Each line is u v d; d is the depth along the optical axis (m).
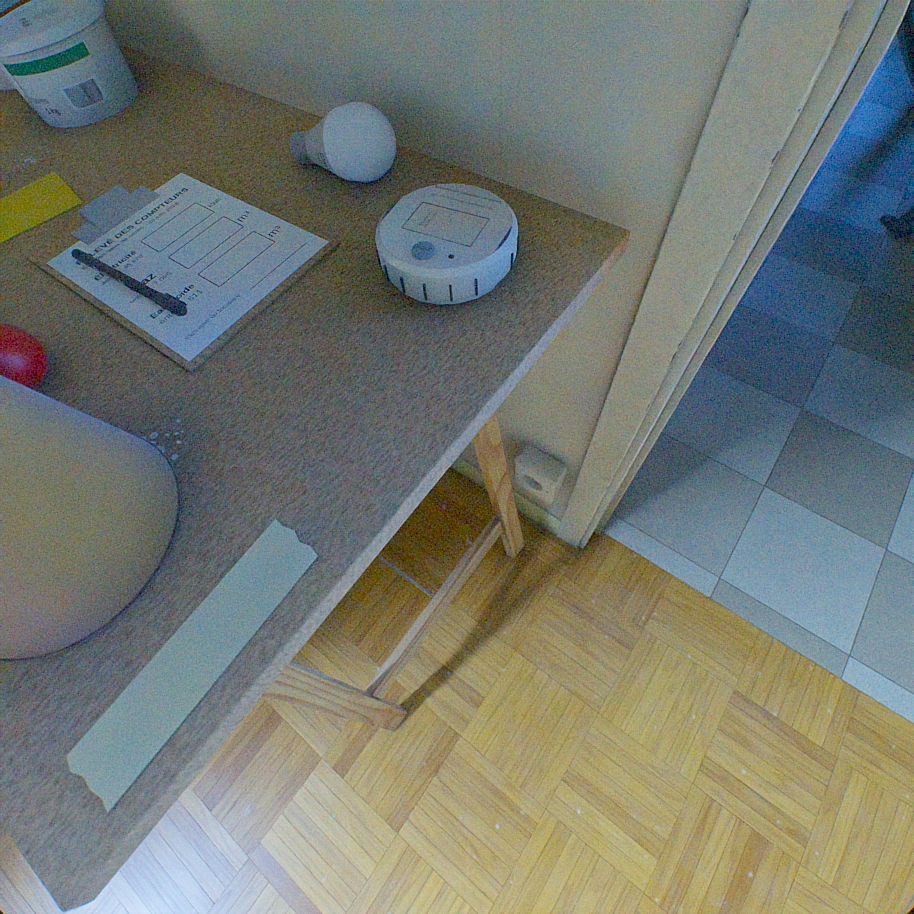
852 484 1.042
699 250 0.372
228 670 0.240
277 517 0.279
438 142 0.462
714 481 1.068
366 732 0.878
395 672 0.778
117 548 0.244
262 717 0.901
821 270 1.352
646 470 1.092
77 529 0.224
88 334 0.364
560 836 0.785
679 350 0.468
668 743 0.837
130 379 0.339
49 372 0.347
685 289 0.404
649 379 0.511
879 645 0.887
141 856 0.809
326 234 0.401
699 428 1.134
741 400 1.164
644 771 0.820
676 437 1.127
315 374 0.329
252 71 0.548
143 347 0.353
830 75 0.260
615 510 1.051
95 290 0.382
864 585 0.940
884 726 0.826
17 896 0.784
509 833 0.792
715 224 0.350
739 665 0.888
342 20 0.426
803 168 0.337
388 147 0.399
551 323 0.337
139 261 0.396
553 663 0.913
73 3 0.484
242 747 0.879
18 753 0.228
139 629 0.253
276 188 0.439
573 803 0.805
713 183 0.330
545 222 0.389
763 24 0.255
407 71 0.424
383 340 0.339
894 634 0.894
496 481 0.766
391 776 0.842
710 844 0.767
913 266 1.337
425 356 0.330
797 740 0.826
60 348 0.359
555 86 0.357
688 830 0.777
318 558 0.266
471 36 0.367
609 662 0.907
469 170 0.465
